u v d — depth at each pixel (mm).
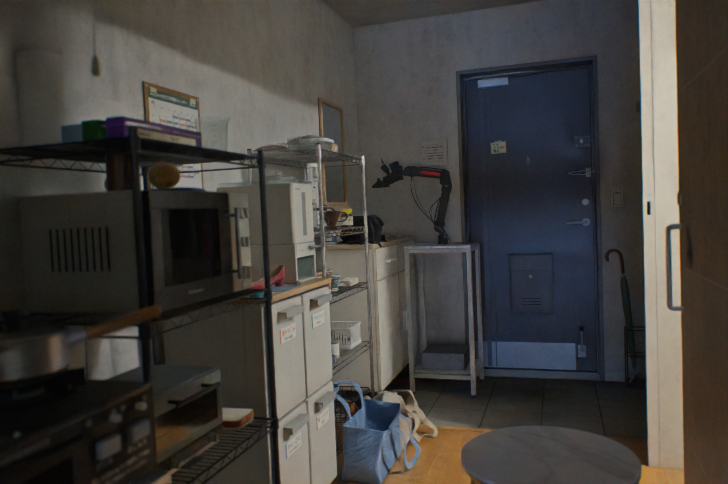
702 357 1552
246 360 2000
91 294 1407
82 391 1125
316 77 3555
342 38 4011
